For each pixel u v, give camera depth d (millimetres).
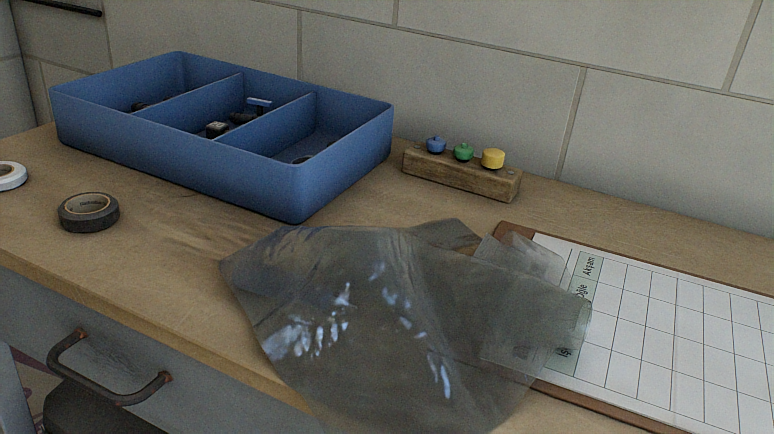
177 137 649
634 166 738
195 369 537
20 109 1224
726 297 568
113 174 698
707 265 623
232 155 623
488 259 568
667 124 700
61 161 716
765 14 613
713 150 689
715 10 631
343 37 847
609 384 460
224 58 962
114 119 684
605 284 572
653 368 478
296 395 443
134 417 800
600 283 572
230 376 516
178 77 903
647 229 678
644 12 662
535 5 711
